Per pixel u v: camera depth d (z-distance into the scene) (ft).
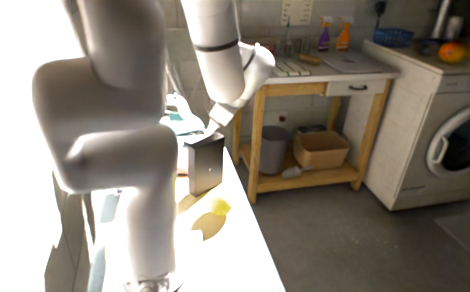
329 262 5.841
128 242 1.763
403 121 6.361
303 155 7.268
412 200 6.945
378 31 6.722
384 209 7.145
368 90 6.282
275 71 5.834
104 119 1.251
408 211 7.120
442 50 5.728
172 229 1.786
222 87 1.980
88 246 3.708
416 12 7.805
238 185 2.962
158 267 1.834
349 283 5.481
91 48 1.187
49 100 1.166
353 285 5.450
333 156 7.320
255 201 7.093
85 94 1.192
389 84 6.396
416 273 5.712
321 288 5.376
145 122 1.342
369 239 6.361
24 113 2.247
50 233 2.537
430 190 6.912
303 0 7.002
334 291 5.338
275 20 7.083
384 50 6.716
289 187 7.135
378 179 7.250
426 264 5.891
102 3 1.018
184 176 3.040
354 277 5.588
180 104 3.685
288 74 5.677
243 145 8.258
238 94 2.098
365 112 7.488
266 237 6.297
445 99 5.735
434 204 7.363
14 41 2.183
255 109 6.097
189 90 7.408
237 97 2.129
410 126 6.196
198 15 1.647
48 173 2.611
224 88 1.992
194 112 7.710
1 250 1.773
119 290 1.939
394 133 6.627
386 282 5.527
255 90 2.382
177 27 6.684
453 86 5.604
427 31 8.134
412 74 6.038
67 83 1.178
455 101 5.815
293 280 5.487
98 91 1.202
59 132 1.240
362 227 6.638
